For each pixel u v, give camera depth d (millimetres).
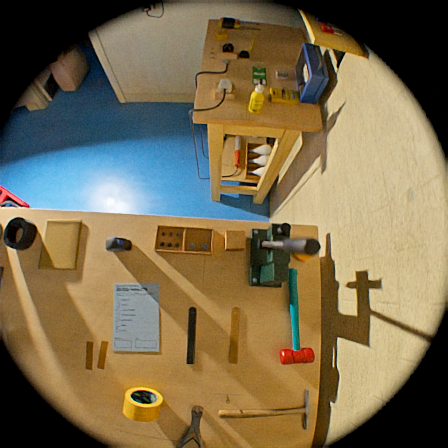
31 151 1768
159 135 1796
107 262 675
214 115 764
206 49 866
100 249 685
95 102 1905
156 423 554
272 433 549
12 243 657
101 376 586
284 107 779
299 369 598
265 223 712
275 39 897
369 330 469
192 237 694
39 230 700
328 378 615
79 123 1839
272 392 582
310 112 775
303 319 636
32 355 591
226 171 1465
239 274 669
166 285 659
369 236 507
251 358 607
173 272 669
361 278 525
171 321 632
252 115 766
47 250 675
